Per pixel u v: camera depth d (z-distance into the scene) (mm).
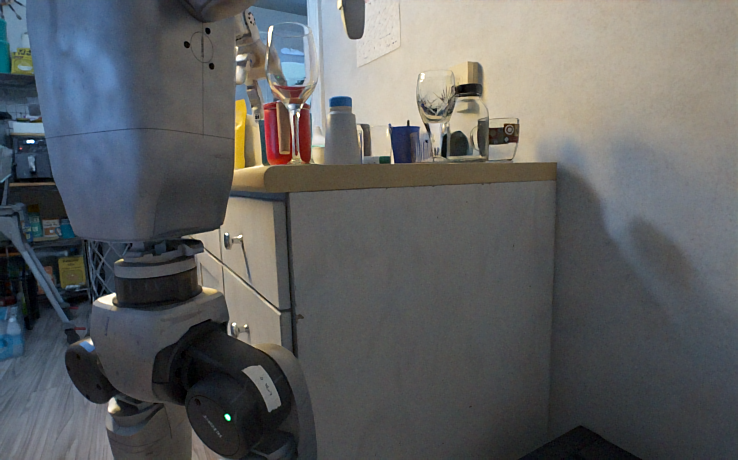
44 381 1858
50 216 3089
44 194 3057
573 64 816
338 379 638
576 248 846
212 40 405
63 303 2630
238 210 754
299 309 593
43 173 2732
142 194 376
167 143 371
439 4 1132
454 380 767
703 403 677
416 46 1235
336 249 614
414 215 682
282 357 452
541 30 870
